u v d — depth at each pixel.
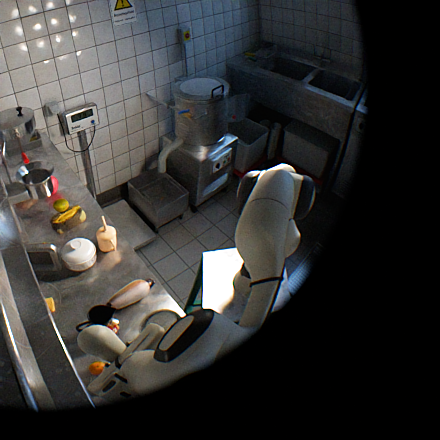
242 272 0.707
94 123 2.036
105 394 0.245
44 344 0.287
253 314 0.257
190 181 1.956
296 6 1.913
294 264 1.090
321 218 1.260
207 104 1.735
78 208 1.195
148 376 0.215
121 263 0.907
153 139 2.374
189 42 2.230
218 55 2.375
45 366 0.248
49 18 1.856
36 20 1.836
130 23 2.029
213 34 2.295
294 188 0.414
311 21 1.779
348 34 1.358
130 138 2.293
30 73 1.917
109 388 0.254
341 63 1.505
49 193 1.117
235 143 1.881
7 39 1.817
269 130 2.116
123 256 0.936
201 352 0.204
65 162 1.633
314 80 1.648
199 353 0.204
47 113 1.992
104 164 2.287
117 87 2.130
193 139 1.878
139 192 2.078
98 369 0.485
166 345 0.254
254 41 2.512
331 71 1.591
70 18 1.895
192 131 1.863
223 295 0.731
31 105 1.977
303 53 1.972
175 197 2.058
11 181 1.460
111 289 0.807
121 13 1.984
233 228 1.685
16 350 0.069
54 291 0.852
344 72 1.481
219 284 0.789
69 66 1.980
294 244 0.506
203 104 1.744
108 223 1.123
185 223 1.933
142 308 0.695
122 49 2.061
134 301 0.704
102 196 2.382
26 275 0.424
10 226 0.551
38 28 1.853
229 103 1.913
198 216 1.948
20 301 0.372
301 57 2.011
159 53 2.165
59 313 0.755
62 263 0.974
